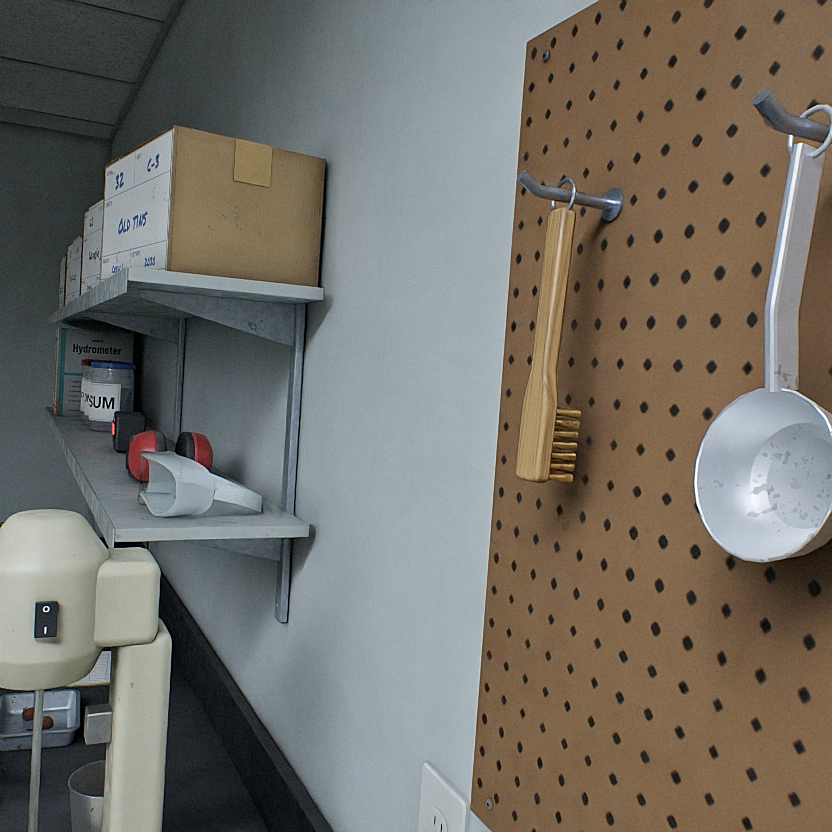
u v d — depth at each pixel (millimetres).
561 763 565
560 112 595
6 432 3561
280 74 1327
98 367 2061
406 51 896
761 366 428
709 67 468
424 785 783
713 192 462
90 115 3274
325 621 1051
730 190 451
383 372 918
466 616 735
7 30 2439
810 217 360
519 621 617
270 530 1050
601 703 531
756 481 396
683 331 478
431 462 807
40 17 2324
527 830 598
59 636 739
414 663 823
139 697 794
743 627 432
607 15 552
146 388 2474
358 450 974
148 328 1925
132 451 1292
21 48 2581
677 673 472
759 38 437
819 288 399
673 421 483
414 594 829
